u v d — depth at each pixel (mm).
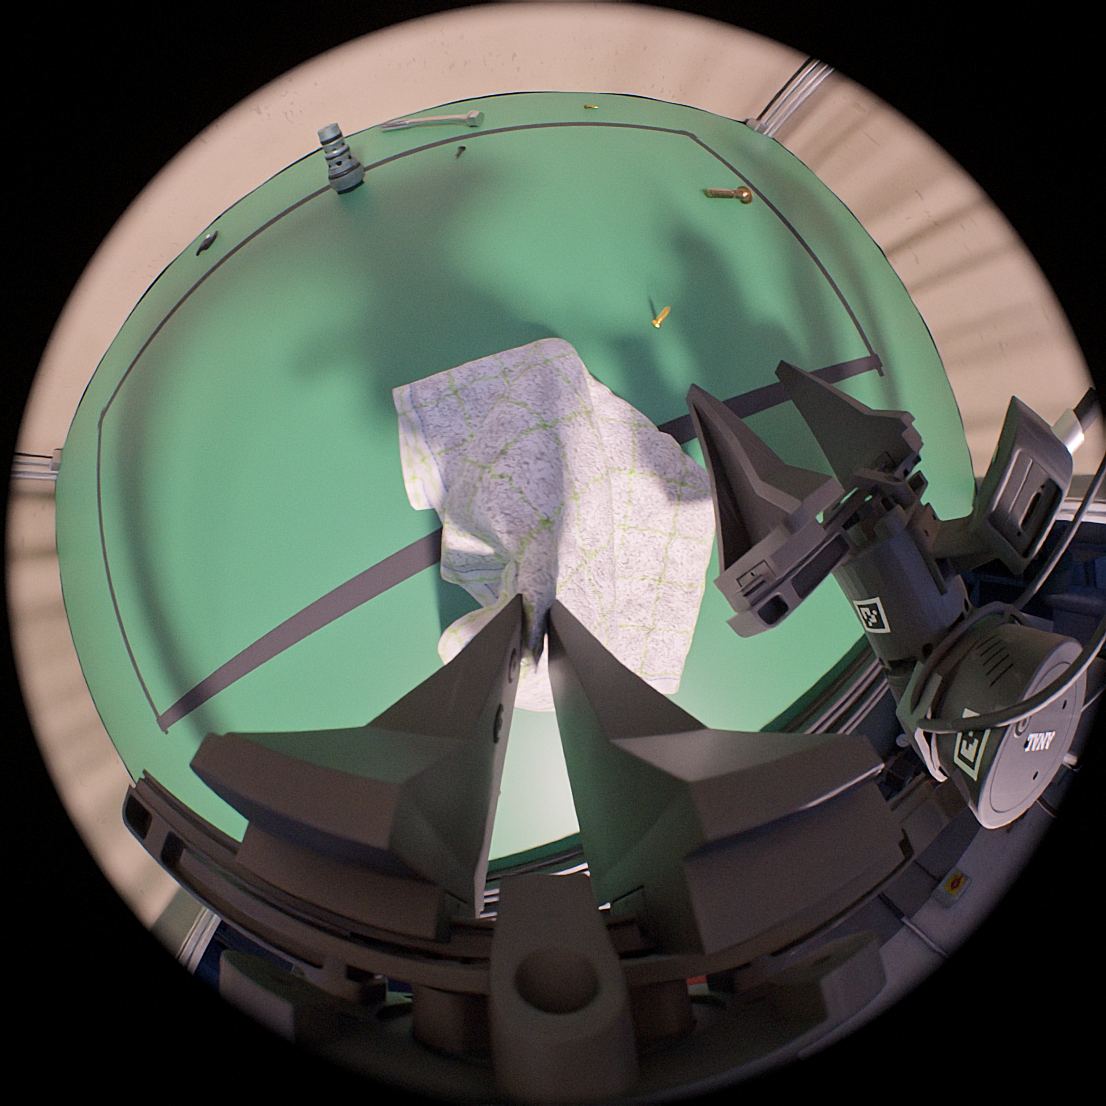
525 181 147
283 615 153
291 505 150
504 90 111
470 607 168
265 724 153
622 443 157
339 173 97
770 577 93
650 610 174
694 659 188
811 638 203
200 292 107
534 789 181
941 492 233
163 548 130
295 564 153
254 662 150
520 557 89
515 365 152
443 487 150
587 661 64
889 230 161
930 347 229
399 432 150
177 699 136
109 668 107
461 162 136
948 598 69
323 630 158
